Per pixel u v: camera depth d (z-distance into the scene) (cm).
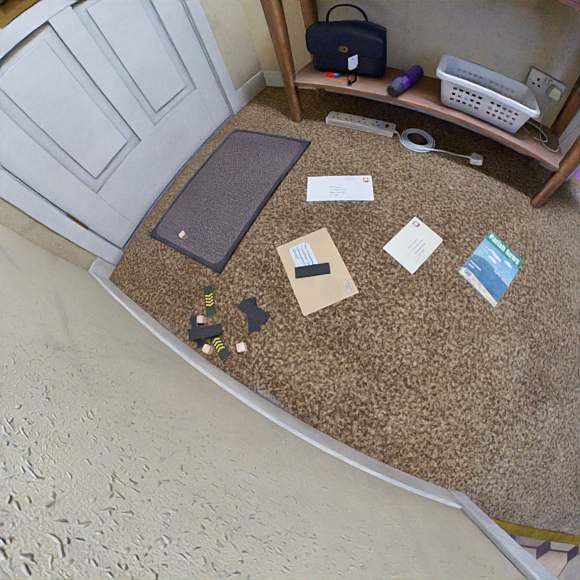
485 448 45.7
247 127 97.8
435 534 23.1
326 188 78.1
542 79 38.1
